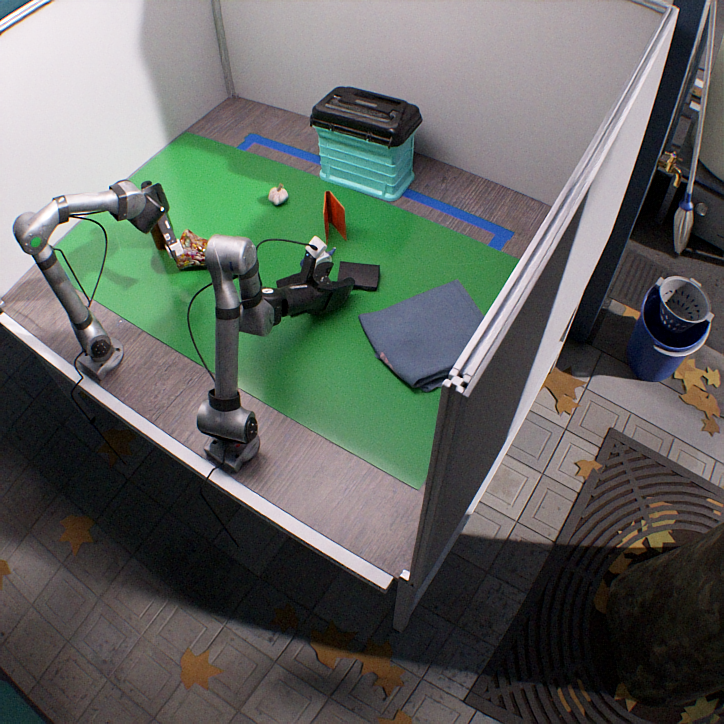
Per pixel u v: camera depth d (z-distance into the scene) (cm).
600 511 195.5
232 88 203.9
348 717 163.7
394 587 185.7
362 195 173.7
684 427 211.3
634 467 203.4
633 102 78.1
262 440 133.6
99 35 142.8
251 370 142.9
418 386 137.5
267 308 125.7
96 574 187.7
